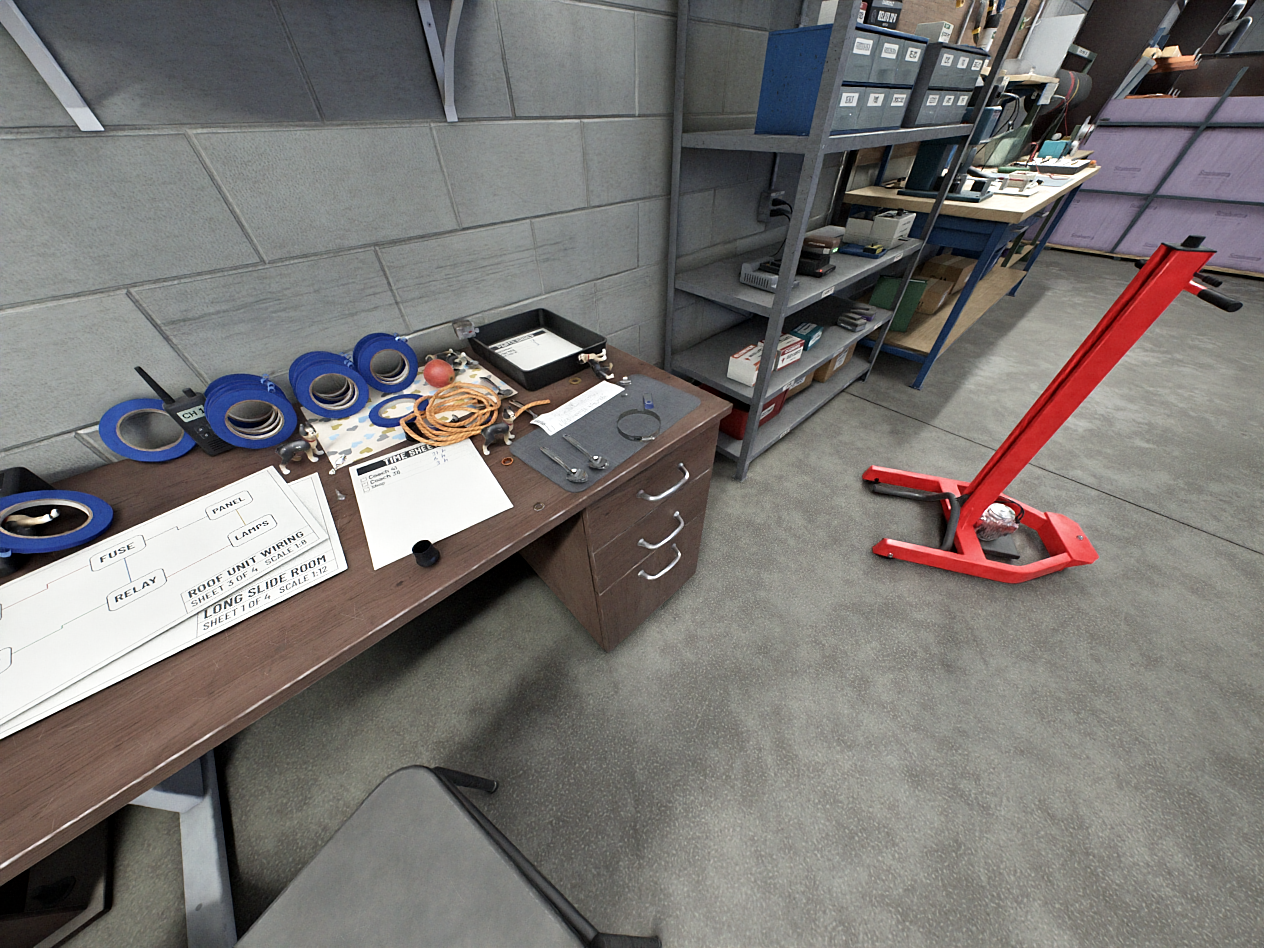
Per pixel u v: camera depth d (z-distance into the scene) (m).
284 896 0.518
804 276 1.509
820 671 1.174
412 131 0.832
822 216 2.112
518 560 1.474
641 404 0.897
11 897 0.816
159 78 0.605
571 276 1.257
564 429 0.830
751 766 1.006
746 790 0.971
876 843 0.899
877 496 1.699
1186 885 0.847
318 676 0.488
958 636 1.248
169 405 0.704
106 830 0.913
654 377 0.991
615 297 1.420
